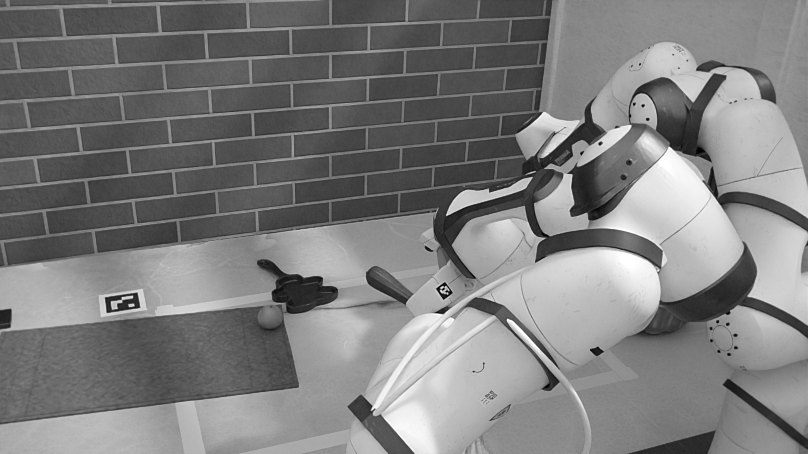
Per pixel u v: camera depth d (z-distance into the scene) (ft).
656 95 3.687
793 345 3.311
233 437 4.468
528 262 3.778
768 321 3.285
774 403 3.571
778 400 3.571
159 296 5.755
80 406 4.625
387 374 2.779
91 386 4.791
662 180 2.518
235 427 4.542
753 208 3.445
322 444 4.448
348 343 5.333
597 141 2.633
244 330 5.392
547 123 5.147
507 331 2.532
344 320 5.581
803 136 5.459
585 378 5.100
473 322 2.629
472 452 4.444
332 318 5.597
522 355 2.521
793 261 3.364
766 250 3.403
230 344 5.240
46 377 4.849
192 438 4.444
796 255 3.371
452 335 2.662
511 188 3.463
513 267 3.757
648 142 2.538
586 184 2.575
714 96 3.684
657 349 5.430
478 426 2.649
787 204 3.405
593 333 2.439
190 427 4.524
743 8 5.799
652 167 2.522
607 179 2.525
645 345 5.467
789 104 5.532
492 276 3.790
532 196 3.297
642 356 5.348
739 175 3.476
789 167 3.427
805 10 5.313
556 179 3.295
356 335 5.422
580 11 7.653
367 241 6.668
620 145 2.540
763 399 3.596
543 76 8.308
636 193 2.510
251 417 4.625
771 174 3.416
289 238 6.654
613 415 4.784
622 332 2.459
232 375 4.947
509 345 2.530
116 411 4.620
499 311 2.506
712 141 3.607
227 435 4.480
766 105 3.489
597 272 2.405
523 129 5.213
